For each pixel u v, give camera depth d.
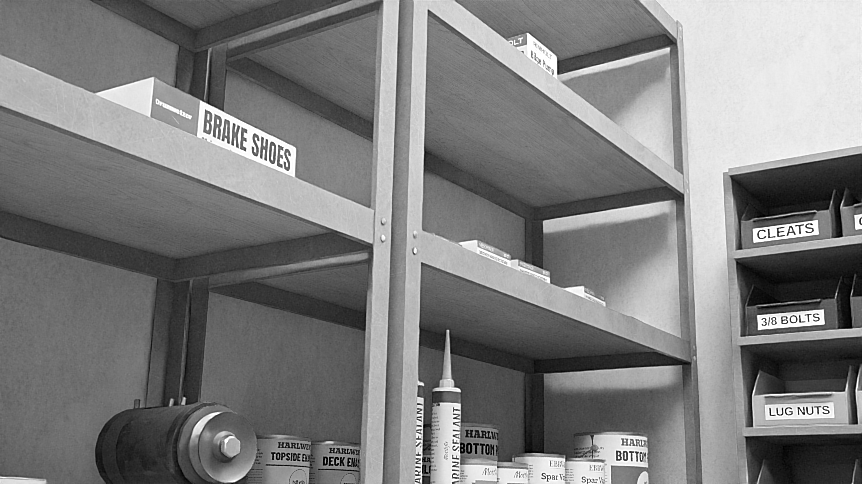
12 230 1.473
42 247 1.518
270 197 1.286
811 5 2.568
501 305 2.028
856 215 2.107
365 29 1.810
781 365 2.401
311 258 1.545
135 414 1.334
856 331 2.043
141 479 1.282
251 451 1.256
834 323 2.088
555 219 2.858
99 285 1.613
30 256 1.517
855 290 2.122
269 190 1.286
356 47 1.881
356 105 2.148
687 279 2.501
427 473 2.012
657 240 2.666
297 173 2.046
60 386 1.531
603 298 2.280
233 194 1.241
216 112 1.291
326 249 1.531
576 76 2.924
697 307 2.563
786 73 2.566
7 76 0.993
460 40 1.842
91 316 1.593
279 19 1.708
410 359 1.488
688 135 2.682
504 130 2.265
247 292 1.856
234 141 1.314
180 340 1.691
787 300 2.427
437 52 1.892
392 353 1.486
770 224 2.206
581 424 2.673
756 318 2.183
